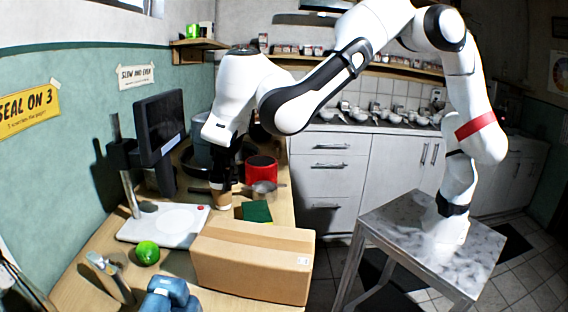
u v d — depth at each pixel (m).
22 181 0.249
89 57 0.433
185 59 1.093
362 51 0.392
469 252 0.556
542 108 1.592
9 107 0.206
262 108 0.407
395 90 1.848
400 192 1.560
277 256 0.357
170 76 0.971
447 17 0.342
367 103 1.885
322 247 1.661
